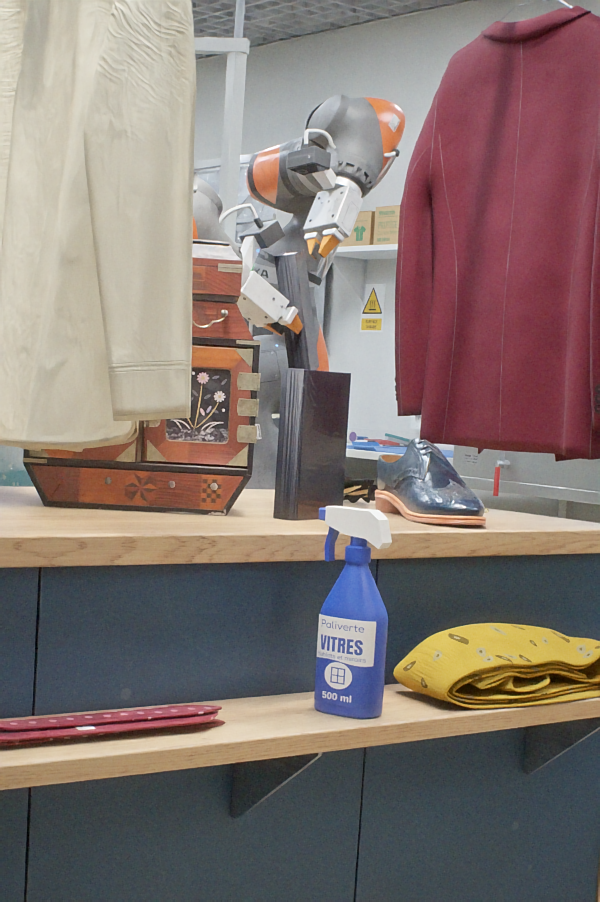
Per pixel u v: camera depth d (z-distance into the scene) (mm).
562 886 2496
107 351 1879
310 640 2129
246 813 2083
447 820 2320
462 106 2697
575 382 2467
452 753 2315
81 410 1992
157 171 1860
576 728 2334
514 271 2580
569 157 2505
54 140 2055
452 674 2066
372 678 1968
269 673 2090
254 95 7575
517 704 2103
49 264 2055
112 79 1867
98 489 2231
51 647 1880
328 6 6673
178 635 1994
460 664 2086
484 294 2636
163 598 1975
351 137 2888
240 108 4424
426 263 2760
